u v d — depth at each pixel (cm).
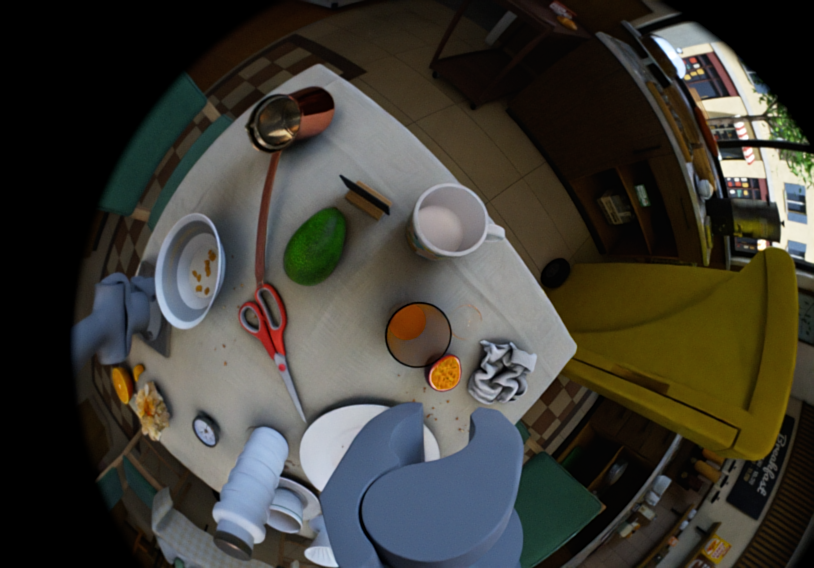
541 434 168.8
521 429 86.4
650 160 56.3
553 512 61.0
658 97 26.8
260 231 17.3
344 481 6.1
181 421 16.7
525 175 106.3
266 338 22.6
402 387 33.7
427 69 61.8
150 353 11.5
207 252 14.8
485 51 55.3
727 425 29.5
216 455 21.2
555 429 175.0
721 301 40.1
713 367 39.2
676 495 113.1
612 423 157.8
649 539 103.0
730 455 34.6
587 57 28.2
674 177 53.1
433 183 27.0
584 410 186.3
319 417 29.4
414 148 24.1
